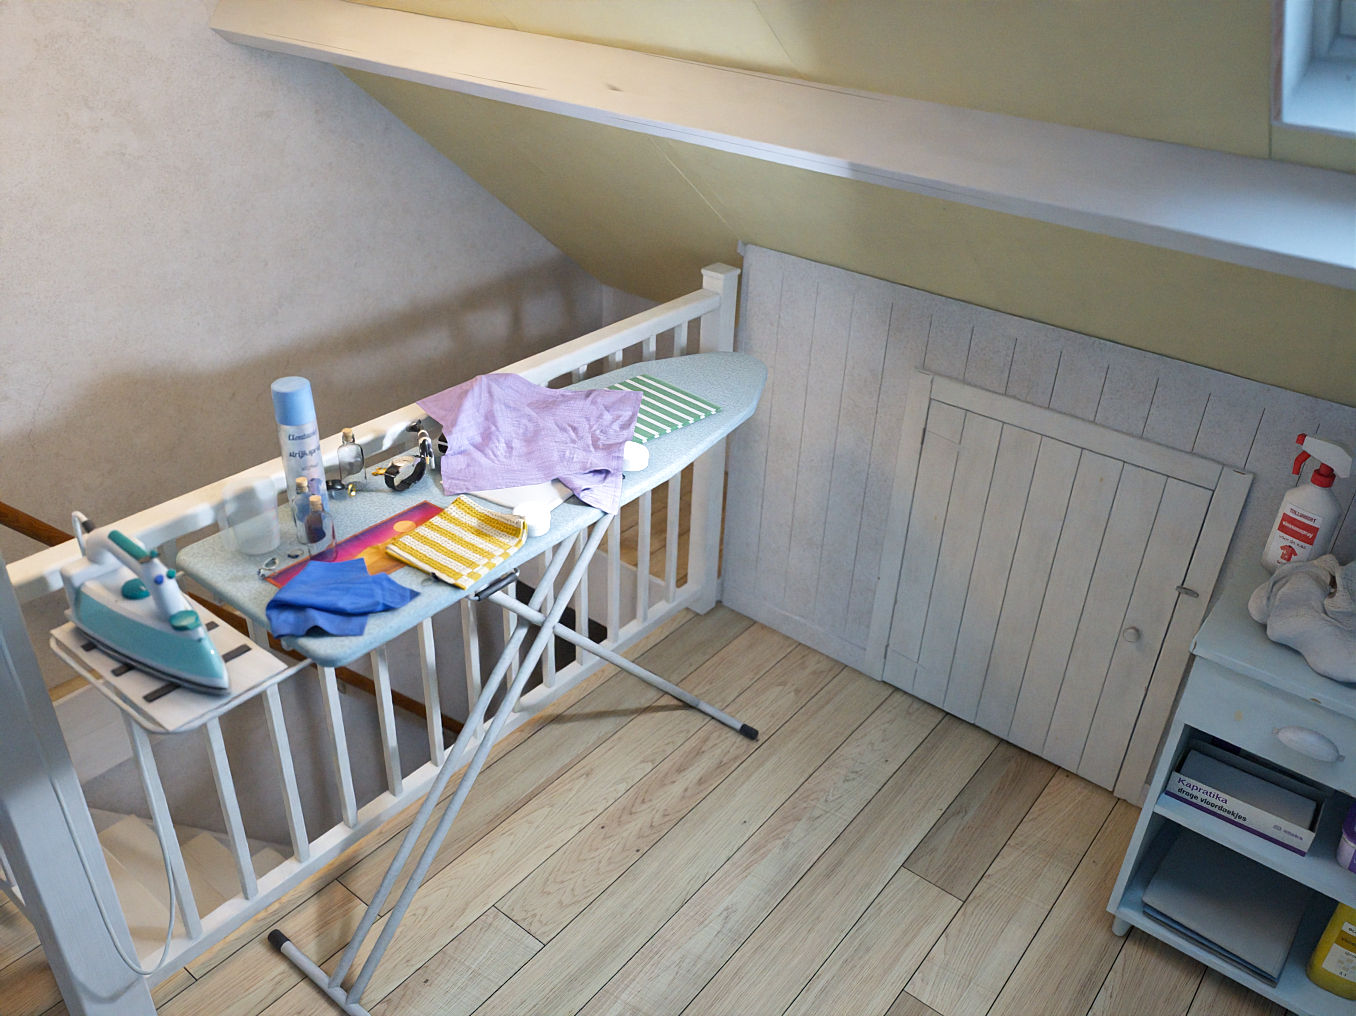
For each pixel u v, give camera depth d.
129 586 1.383
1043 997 2.037
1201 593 2.173
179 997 1.962
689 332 3.590
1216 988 2.068
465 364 3.368
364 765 3.572
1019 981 2.064
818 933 2.137
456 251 3.180
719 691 2.744
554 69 1.871
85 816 1.628
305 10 2.244
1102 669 2.381
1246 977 1.989
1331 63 1.198
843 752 2.574
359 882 2.195
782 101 1.634
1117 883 2.085
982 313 2.233
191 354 2.634
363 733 3.514
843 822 2.387
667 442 1.943
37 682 1.492
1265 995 1.975
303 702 3.258
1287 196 1.272
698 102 1.708
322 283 2.856
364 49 2.125
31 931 2.066
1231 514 2.076
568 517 1.710
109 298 2.430
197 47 2.390
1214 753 2.021
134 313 2.487
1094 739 2.464
